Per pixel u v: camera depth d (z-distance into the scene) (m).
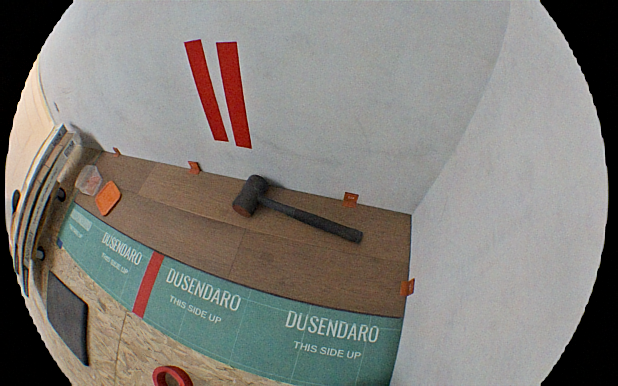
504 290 0.196
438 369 0.263
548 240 0.136
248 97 0.477
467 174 0.376
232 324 0.500
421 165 0.514
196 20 0.327
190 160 0.730
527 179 0.195
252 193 0.638
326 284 0.563
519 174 0.214
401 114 0.422
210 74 0.439
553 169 0.139
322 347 0.476
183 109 0.541
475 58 0.269
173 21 0.325
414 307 0.474
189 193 0.706
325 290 0.554
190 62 0.414
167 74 0.448
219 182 0.731
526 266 0.167
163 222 0.644
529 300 0.139
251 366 0.441
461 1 0.195
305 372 0.438
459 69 0.301
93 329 0.402
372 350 0.467
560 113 0.113
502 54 0.226
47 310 0.311
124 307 0.481
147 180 0.734
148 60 0.413
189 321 0.492
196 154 0.694
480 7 0.184
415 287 0.508
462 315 0.274
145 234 0.617
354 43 0.331
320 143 0.544
